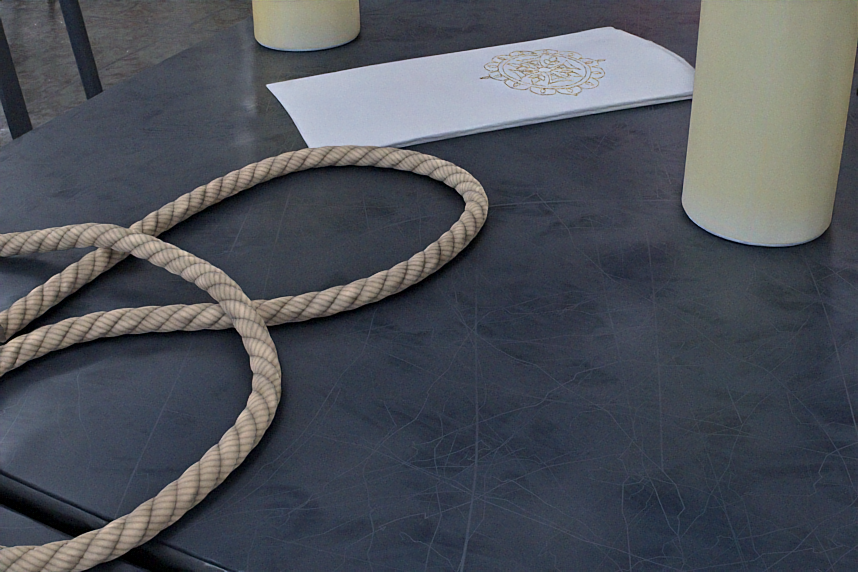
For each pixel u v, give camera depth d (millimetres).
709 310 453
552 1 831
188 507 350
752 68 458
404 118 620
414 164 563
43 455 380
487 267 487
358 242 508
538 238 508
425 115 623
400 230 517
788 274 477
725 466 369
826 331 438
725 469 367
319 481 368
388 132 606
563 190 550
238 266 492
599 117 631
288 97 657
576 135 609
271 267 490
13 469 373
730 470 367
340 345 437
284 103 649
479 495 360
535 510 354
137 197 554
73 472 372
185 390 413
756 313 450
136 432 391
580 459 375
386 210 535
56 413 401
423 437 387
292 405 404
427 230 517
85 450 382
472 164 578
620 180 559
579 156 585
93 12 3403
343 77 678
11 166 593
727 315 450
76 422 396
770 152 473
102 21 3312
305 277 482
